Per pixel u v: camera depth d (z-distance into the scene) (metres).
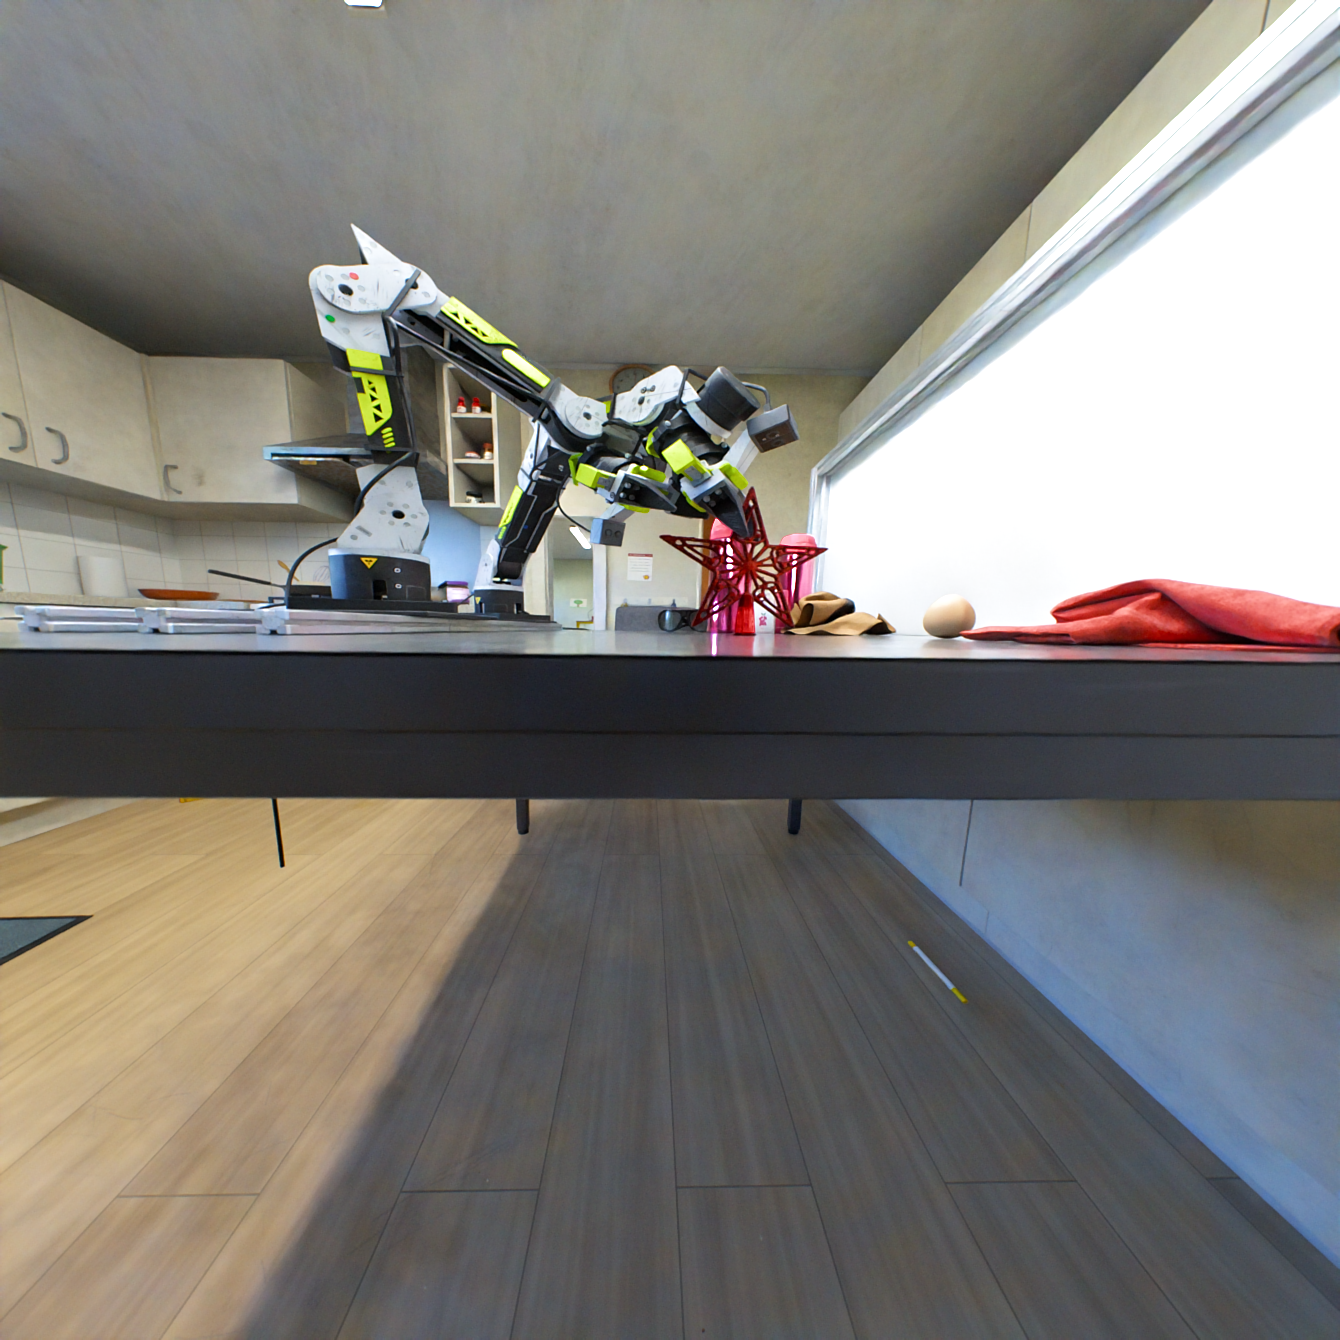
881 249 1.348
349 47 0.891
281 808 1.418
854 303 1.572
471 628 0.521
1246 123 0.339
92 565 1.641
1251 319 0.342
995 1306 0.388
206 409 1.660
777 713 0.115
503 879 1.035
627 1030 0.650
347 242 1.346
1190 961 0.481
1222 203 0.360
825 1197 0.461
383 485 0.436
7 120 1.028
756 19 0.843
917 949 0.812
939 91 0.952
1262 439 0.335
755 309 1.607
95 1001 0.689
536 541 0.775
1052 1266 0.413
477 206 1.226
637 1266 0.410
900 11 0.830
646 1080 0.579
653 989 0.725
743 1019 0.671
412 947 0.813
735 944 0.830
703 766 0.127
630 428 0.516
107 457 1.523
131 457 1.594
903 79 0.932
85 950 0.796
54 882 1.002
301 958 0.783
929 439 0.732
